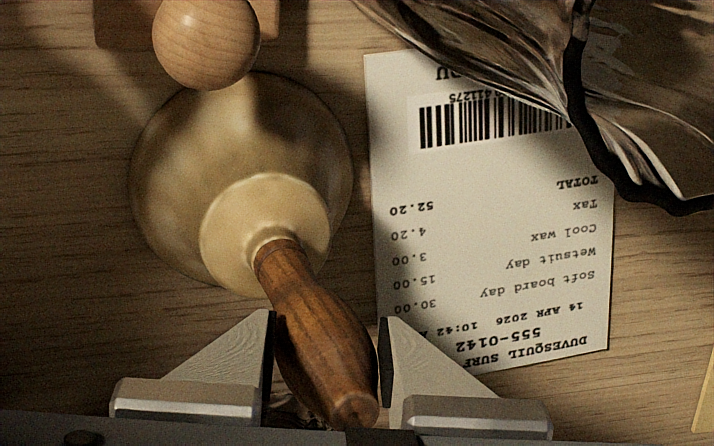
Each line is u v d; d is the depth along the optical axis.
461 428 0.228
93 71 0.392
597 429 0.509
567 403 0.499
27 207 0.404
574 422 0.504
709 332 0.505
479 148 0.437
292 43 0.406
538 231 0.458
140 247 0.421
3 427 0.210
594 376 0.497
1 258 0.409
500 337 0.473
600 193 0.458
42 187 0.403
